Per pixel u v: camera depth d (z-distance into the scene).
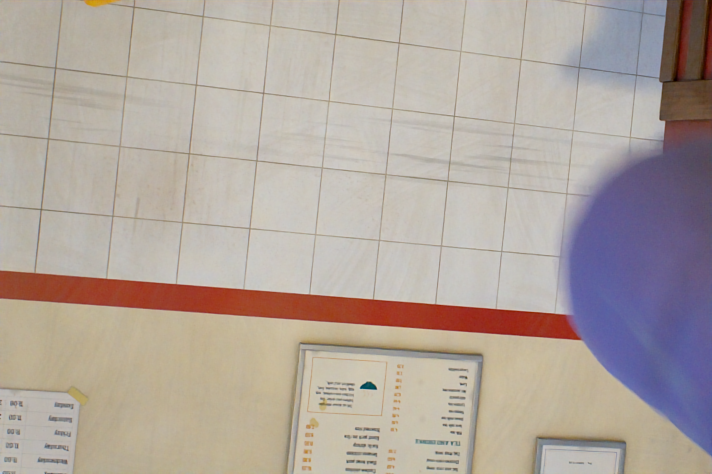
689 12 2.692
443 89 4.123
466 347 4.166
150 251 3.884
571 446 4.261
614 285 0.121
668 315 0.118
